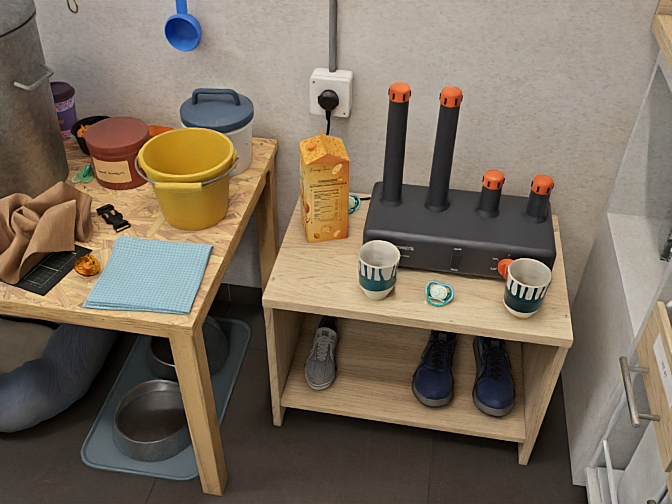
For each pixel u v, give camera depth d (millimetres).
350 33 1348
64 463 1522
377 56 1369
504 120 1410
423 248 1322
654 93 1294
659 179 1410
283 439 1575
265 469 1515
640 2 1214
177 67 1467
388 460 1535
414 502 1457
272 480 1494
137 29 1425
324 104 1380
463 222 1345
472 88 1377
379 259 1316
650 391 1086
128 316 1104
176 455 1537
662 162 1384
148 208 1331
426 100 1412
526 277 1278
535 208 1329
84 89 1547
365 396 1564
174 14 1331
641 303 1268
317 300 1307
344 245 1435
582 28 1261
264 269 1743
